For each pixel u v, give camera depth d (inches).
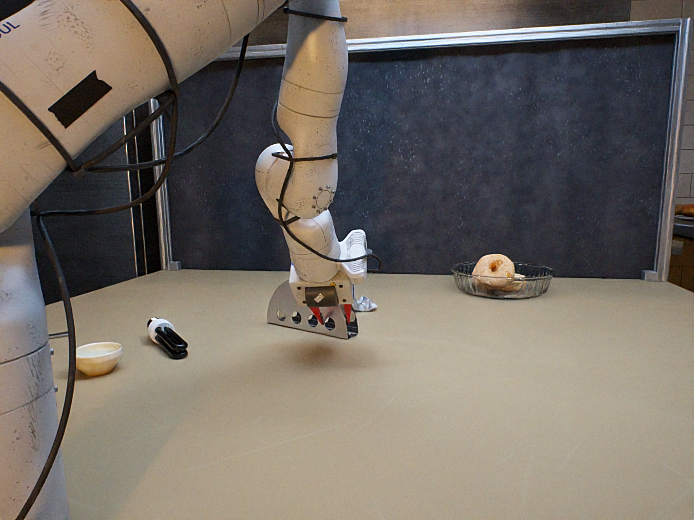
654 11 80.26
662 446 20.00
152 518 15.97
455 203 57.32
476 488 17.37
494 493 17.08
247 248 63.16
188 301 46.25
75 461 19.35
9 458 11.50
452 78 55.03
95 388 26.38
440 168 56.87
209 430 21.70
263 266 63.14
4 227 10.92
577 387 25.87
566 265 56.14
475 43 52.80
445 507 16.36
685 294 47.03
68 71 10.83
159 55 12.14
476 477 18.02
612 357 30.26
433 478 17.99
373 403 24.22
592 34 50.47
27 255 13.33
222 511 16.28
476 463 18.92
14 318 11.49
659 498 16.71
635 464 18.75
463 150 56.19
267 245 62.35
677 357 30.14
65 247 70.47
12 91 10.21
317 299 29.17
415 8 85.15
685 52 49.35
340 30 19.79
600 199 54.58
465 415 22.86
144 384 26.85
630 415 22.70
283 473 18.40
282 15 88.67
